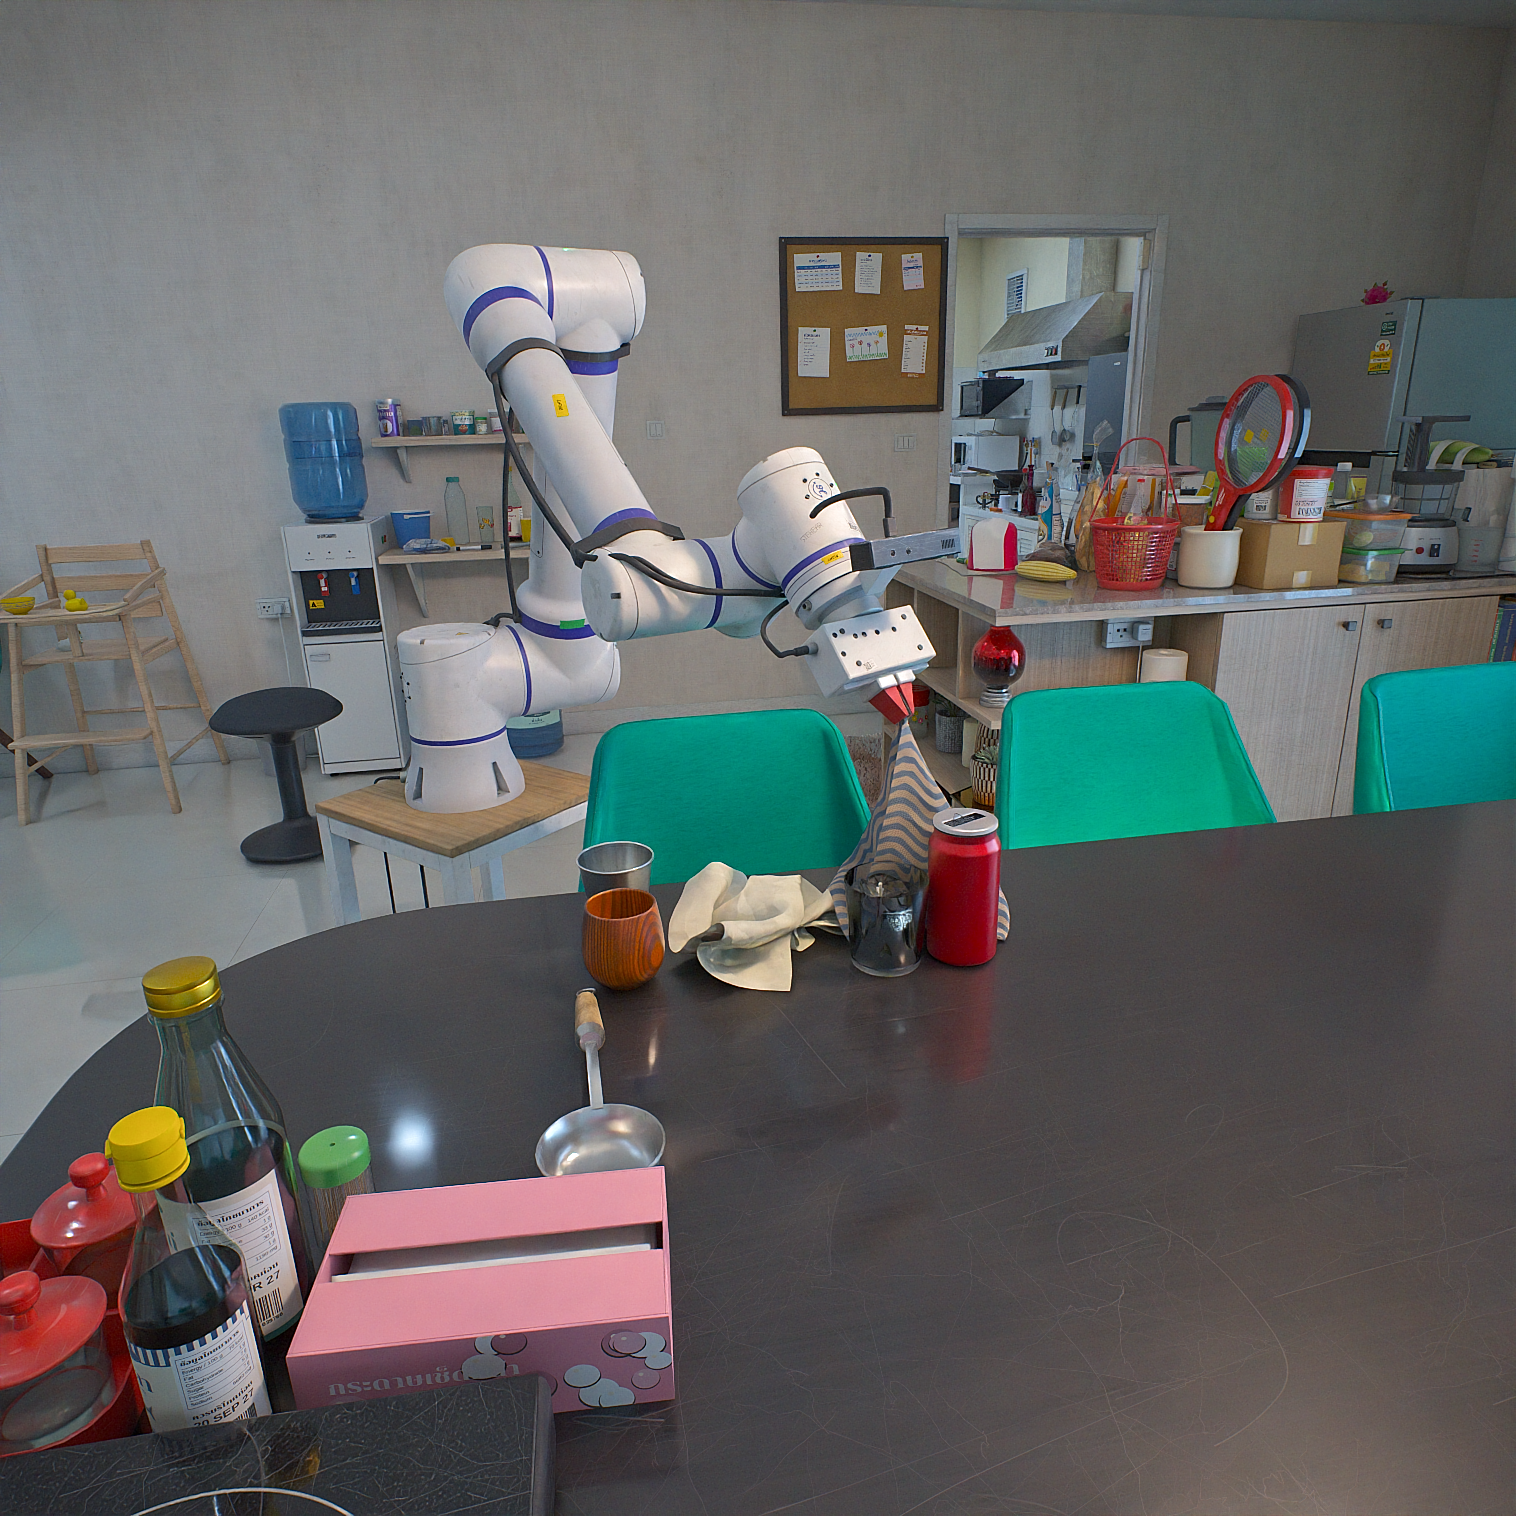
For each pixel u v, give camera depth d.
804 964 1.017
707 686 4.449
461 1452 0.476
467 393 3.922
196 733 4.135
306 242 3.676
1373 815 1.344
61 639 3.802
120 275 3.609
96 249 3.573
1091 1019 0.911
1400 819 1.328
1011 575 2.708
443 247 3.757
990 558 2.743
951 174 3.983
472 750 1.659
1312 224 4.289
